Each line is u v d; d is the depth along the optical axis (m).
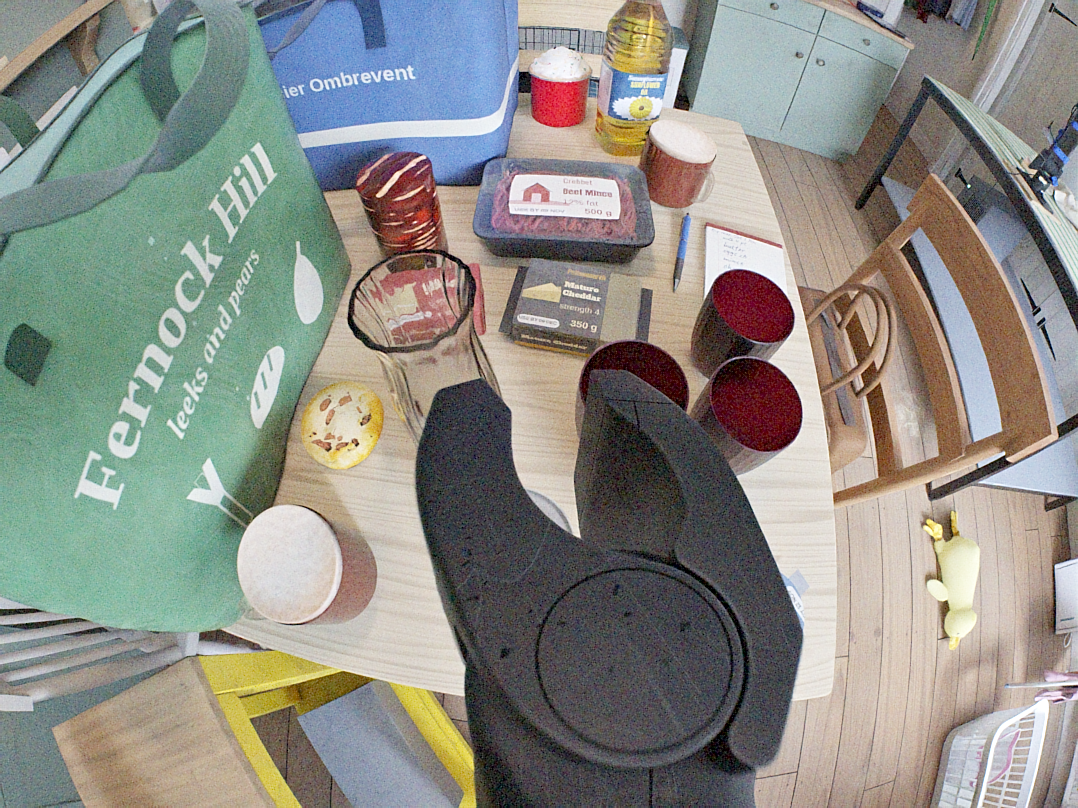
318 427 0.385
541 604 0.081
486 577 0.084
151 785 0.214
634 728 0.063
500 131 0.484
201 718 0.256
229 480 0.301
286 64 0.356
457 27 0.338
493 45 0.374
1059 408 1.004
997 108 1.230
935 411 0.471
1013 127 1.161
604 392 0.138
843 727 0.854
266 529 0.280
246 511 0.327
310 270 0.387
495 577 0.084
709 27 1.378
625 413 0.128
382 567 0.356
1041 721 0.531
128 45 0.188
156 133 0.168
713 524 0.095
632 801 0.061
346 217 0.525
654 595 0.083
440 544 0.089
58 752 0.387
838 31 1.160
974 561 0.889
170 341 0.226
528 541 0.091
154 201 0.183
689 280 0.481
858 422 0.514
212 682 0.288
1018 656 0.836
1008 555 1.005
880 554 1.053
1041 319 1.270
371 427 0.389
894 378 1.295
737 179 0.566
